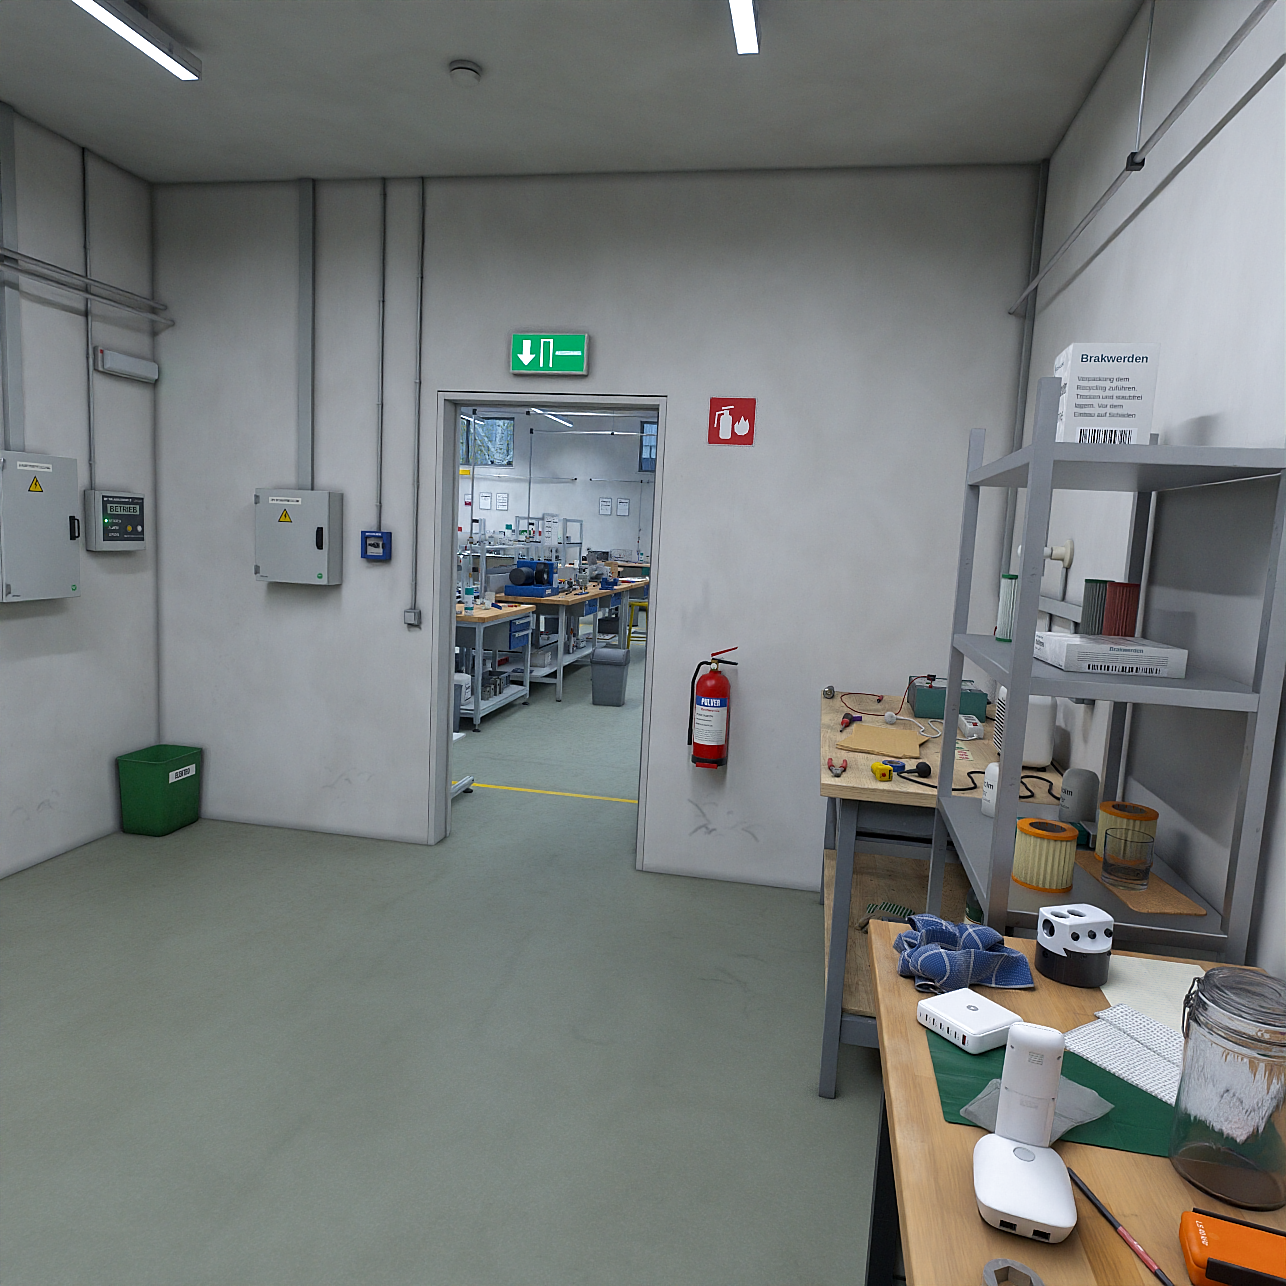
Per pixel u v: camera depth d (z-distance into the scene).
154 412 4.346
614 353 3.900
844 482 3.778
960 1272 0.796
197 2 2.684
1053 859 1.632
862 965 2.783
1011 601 2.035
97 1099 2.359
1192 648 1.829
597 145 3.546
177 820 4.342
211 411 4.291
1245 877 1.470
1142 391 1.797
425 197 3.983
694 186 3.762
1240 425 1.688
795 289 3.731
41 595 3.626
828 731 3.013
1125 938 1.518
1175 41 2.184
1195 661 1.810
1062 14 2.527
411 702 4.260
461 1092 2.463
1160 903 1.601
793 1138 2.343
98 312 3.974
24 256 3.514
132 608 4.298
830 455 3.777
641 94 3.113
